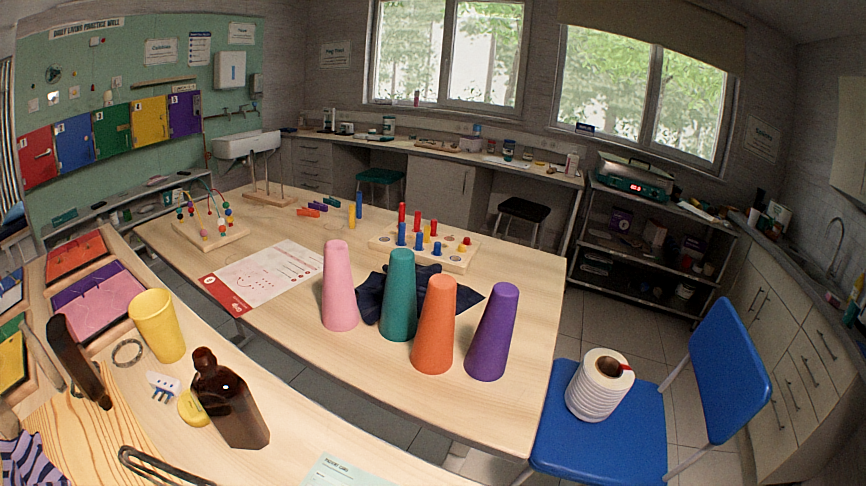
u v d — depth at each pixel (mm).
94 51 1023
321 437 328
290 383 1267
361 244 912
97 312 385
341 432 339
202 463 256
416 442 1078
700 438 928
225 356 416
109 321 376
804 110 864
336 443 324
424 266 823
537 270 851
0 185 1244
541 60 1988
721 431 372
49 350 289
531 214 1984
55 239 1151
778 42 849
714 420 415
